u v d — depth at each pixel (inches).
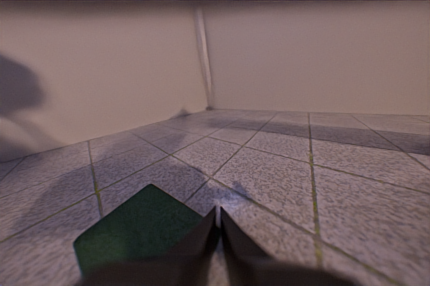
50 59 8.76
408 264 2.35
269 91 17.38
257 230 3.15
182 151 7.97
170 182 5.19
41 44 8.26
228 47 16.80
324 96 13.96
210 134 10.76
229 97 22.59
